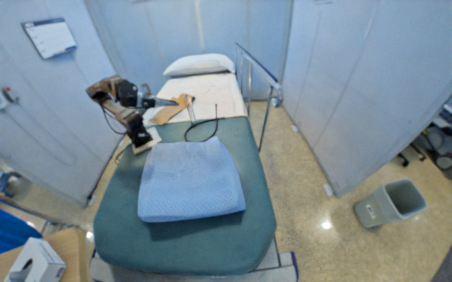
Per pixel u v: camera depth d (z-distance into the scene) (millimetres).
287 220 970
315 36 1014
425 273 424
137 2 1082
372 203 745
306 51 1216
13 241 430
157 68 1734
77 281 158
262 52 1637
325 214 953
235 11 1258
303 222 941
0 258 139
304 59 1288
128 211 405
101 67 1413
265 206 397
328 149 1143
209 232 356
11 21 377
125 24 1242
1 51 386
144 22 1265
